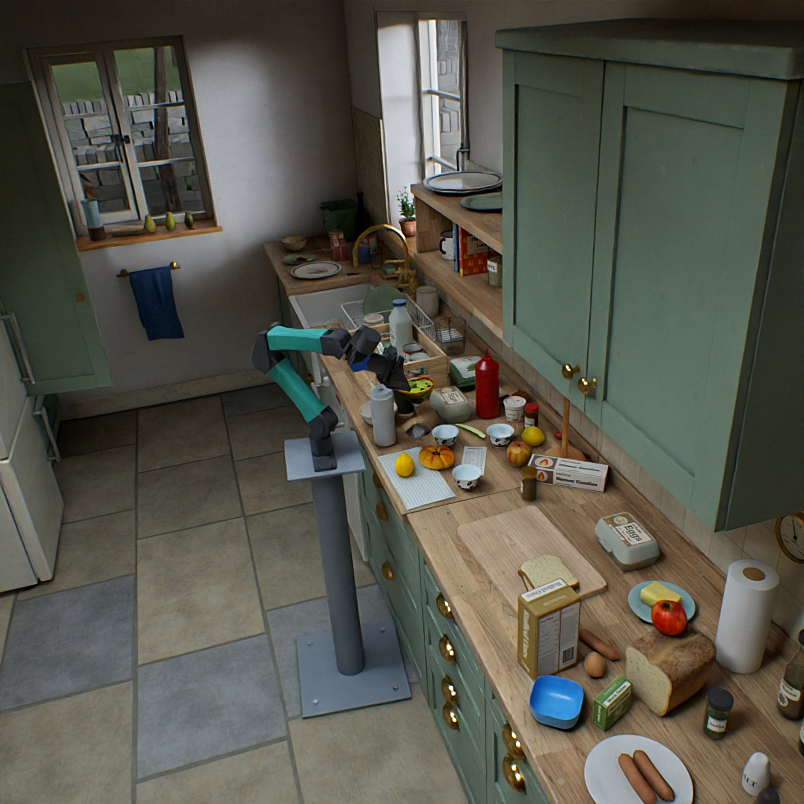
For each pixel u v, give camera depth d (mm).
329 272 4008
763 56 923
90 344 3546
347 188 4601
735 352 1105
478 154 2733
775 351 1103
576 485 2178
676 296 1230
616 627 1710
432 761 2478
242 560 3433
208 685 2816
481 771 1990
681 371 1256
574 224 1506
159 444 4397
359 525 3133
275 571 3352
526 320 1819
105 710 2746
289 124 4346
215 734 2625
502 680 1601
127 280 4469
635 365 1389
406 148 3941
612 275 1396
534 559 1861
